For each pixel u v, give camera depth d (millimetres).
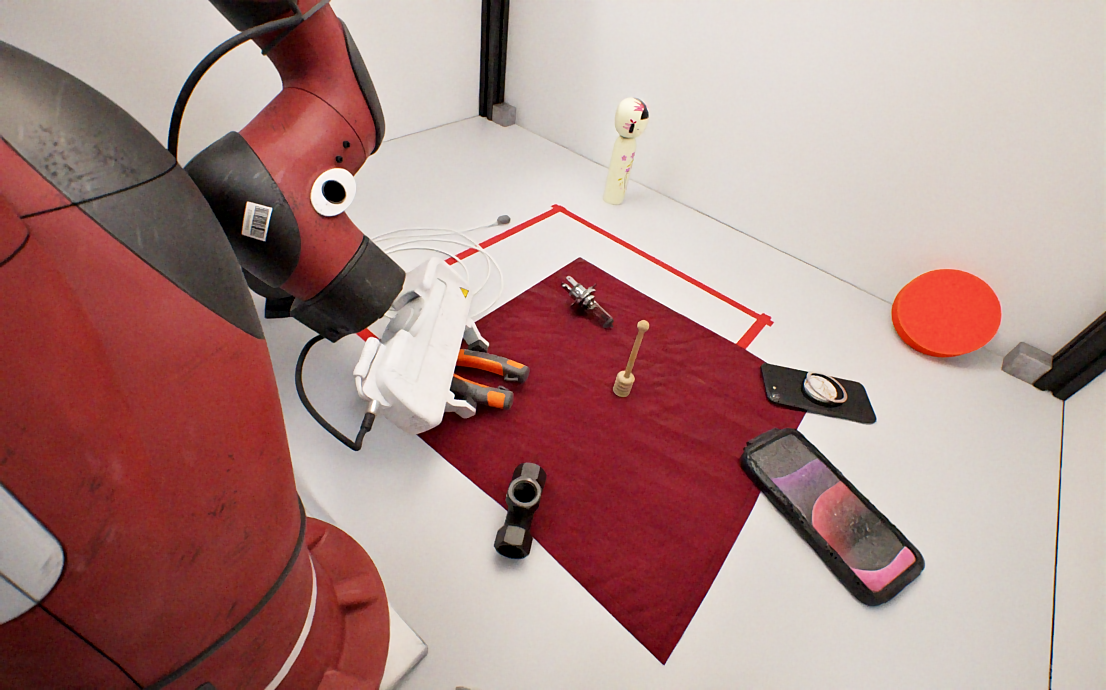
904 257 770
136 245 177
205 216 209
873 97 699
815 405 616
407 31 904
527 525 444
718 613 435
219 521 208
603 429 558
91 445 156
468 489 487
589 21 909
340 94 428
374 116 458
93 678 192
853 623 444
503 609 415
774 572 468
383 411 460
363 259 442
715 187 908
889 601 463
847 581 461
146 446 179
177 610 203
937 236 730
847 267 830
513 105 1113
